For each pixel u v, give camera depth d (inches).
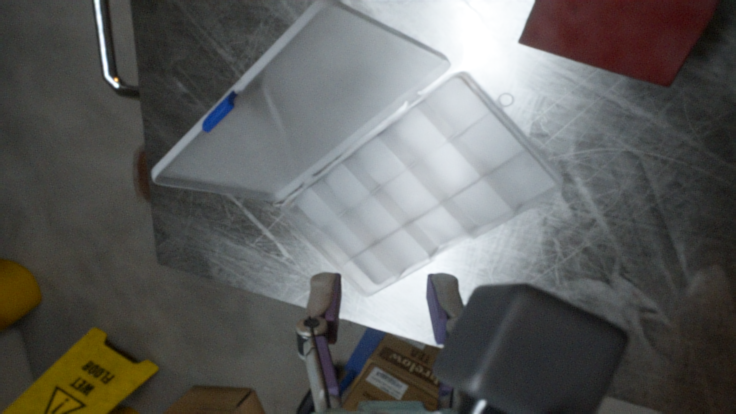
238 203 18.94
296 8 15.26
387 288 18.18
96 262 79.72
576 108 13.74
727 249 13.85
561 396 3.94
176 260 21.25
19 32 66.61
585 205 14.67
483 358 3.93
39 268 85.32
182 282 74.90
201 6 16.29
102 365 82.74
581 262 15.38
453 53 14.25
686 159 13.32
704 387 15.63
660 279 14.78
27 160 75.81
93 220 76.12
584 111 13.70
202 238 20.25
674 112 12.99
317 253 18.62
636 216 14.32
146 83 18.20
